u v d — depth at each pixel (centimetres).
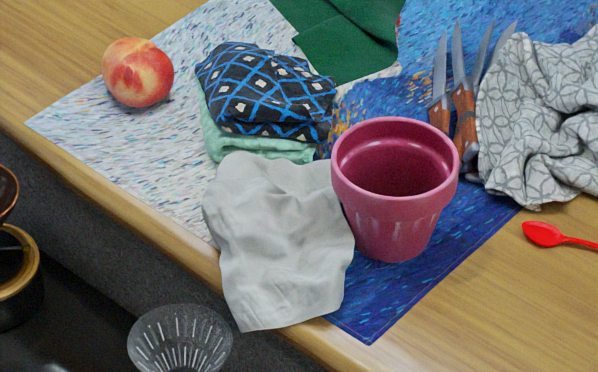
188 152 190.5
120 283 205.0
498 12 212.3
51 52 205.0
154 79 191.5
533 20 211.0
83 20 210.2
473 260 177.5
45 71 202.0
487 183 183.7
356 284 174.4
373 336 168.7
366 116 195.9
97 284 209.8
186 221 181.6
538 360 166.5
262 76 191.0
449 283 174.8
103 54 204.8
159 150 190.7
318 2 213.4
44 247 214.9
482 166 184.1
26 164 205.3
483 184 185.1
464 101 190.6
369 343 167.9
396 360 166.3
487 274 175.9
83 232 204.4
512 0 214.4
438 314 171.3
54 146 191.3
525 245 179.3
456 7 213.1
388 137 177.9
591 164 187.7
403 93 199.3
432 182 177.6
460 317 171.0
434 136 175.1
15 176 198.6
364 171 178.9
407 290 173.8
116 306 208.0
